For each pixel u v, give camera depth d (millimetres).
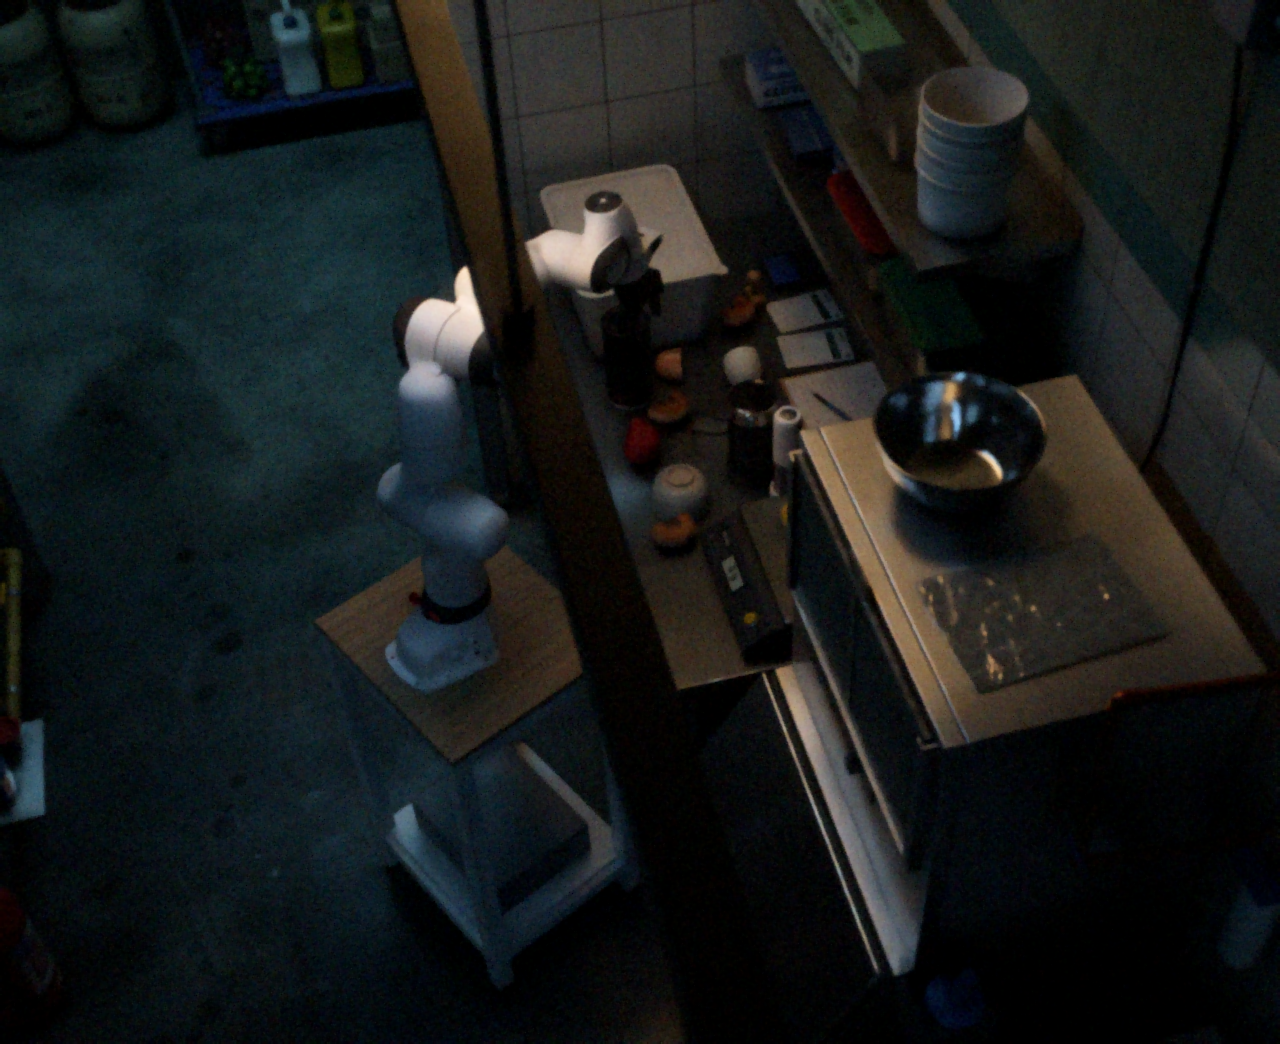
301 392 4941
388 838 3724
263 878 3827
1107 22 2453
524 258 1195
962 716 2164
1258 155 2131
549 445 1065
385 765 4025
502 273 1185
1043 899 2476
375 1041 3547
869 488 2446
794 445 3239
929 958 2519
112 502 4664
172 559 4509
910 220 2741
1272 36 2023
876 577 2329
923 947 2490
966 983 2371
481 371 2715
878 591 2312
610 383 3561
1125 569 2321
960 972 2381
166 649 4297
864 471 2470
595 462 1053
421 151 5749
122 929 3753
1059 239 2691
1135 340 2579
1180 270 2393
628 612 969
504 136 3760
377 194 5591
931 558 2350
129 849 3894
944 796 2207
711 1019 796
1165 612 2267
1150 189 2431
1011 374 2923
